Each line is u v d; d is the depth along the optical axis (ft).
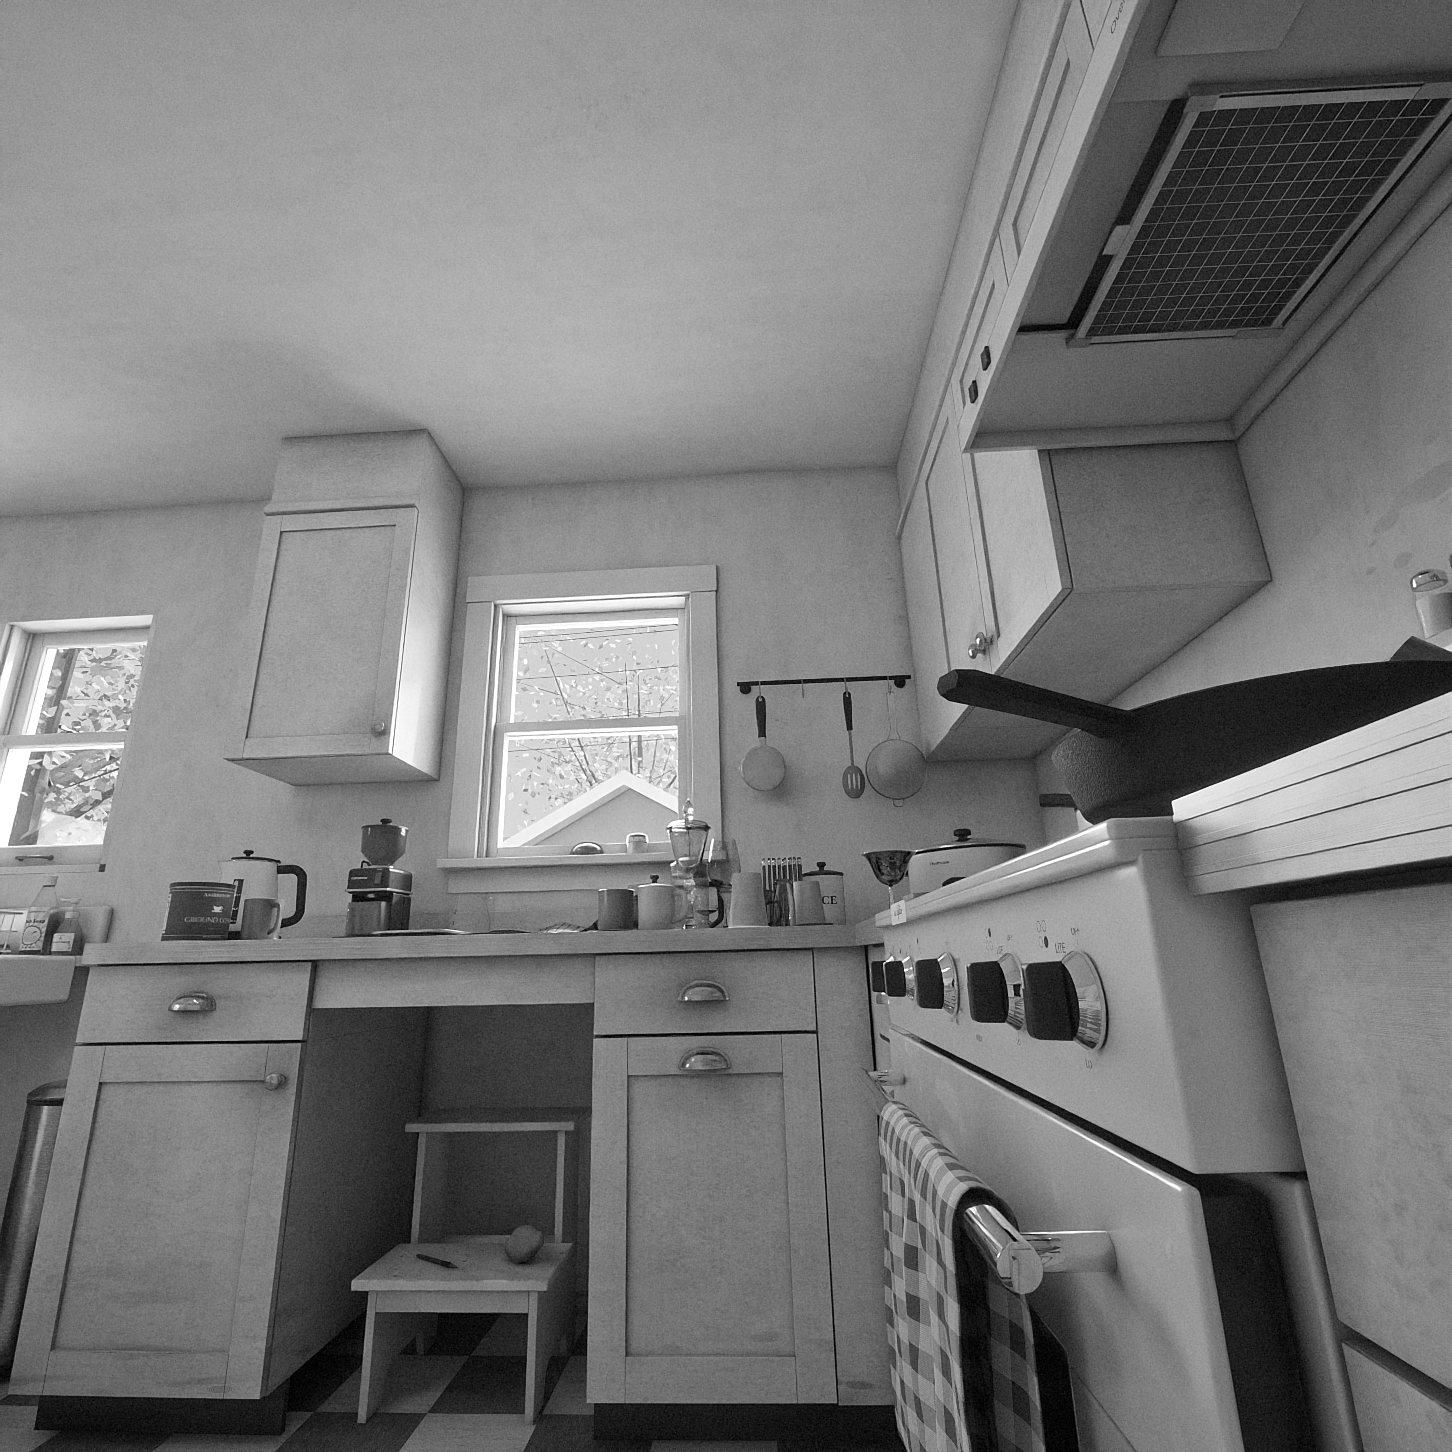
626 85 4.702
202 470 8.220
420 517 7.445
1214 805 1.010
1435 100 2.523
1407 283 3.029
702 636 7.903
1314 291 3.252
